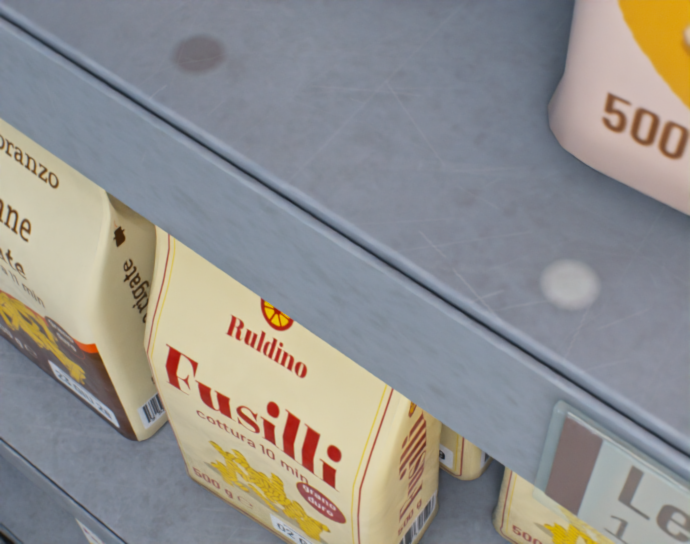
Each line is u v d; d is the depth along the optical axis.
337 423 0.487
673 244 0.188
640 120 0.178
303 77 0.210
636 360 0.177
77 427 0.671
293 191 0.197
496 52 0.212
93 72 0.216
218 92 0.209
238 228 0.216
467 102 0.205
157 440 0.664
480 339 0.183
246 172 0.203
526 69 0.209
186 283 0.506
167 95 0.209
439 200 0.194
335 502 0.520
